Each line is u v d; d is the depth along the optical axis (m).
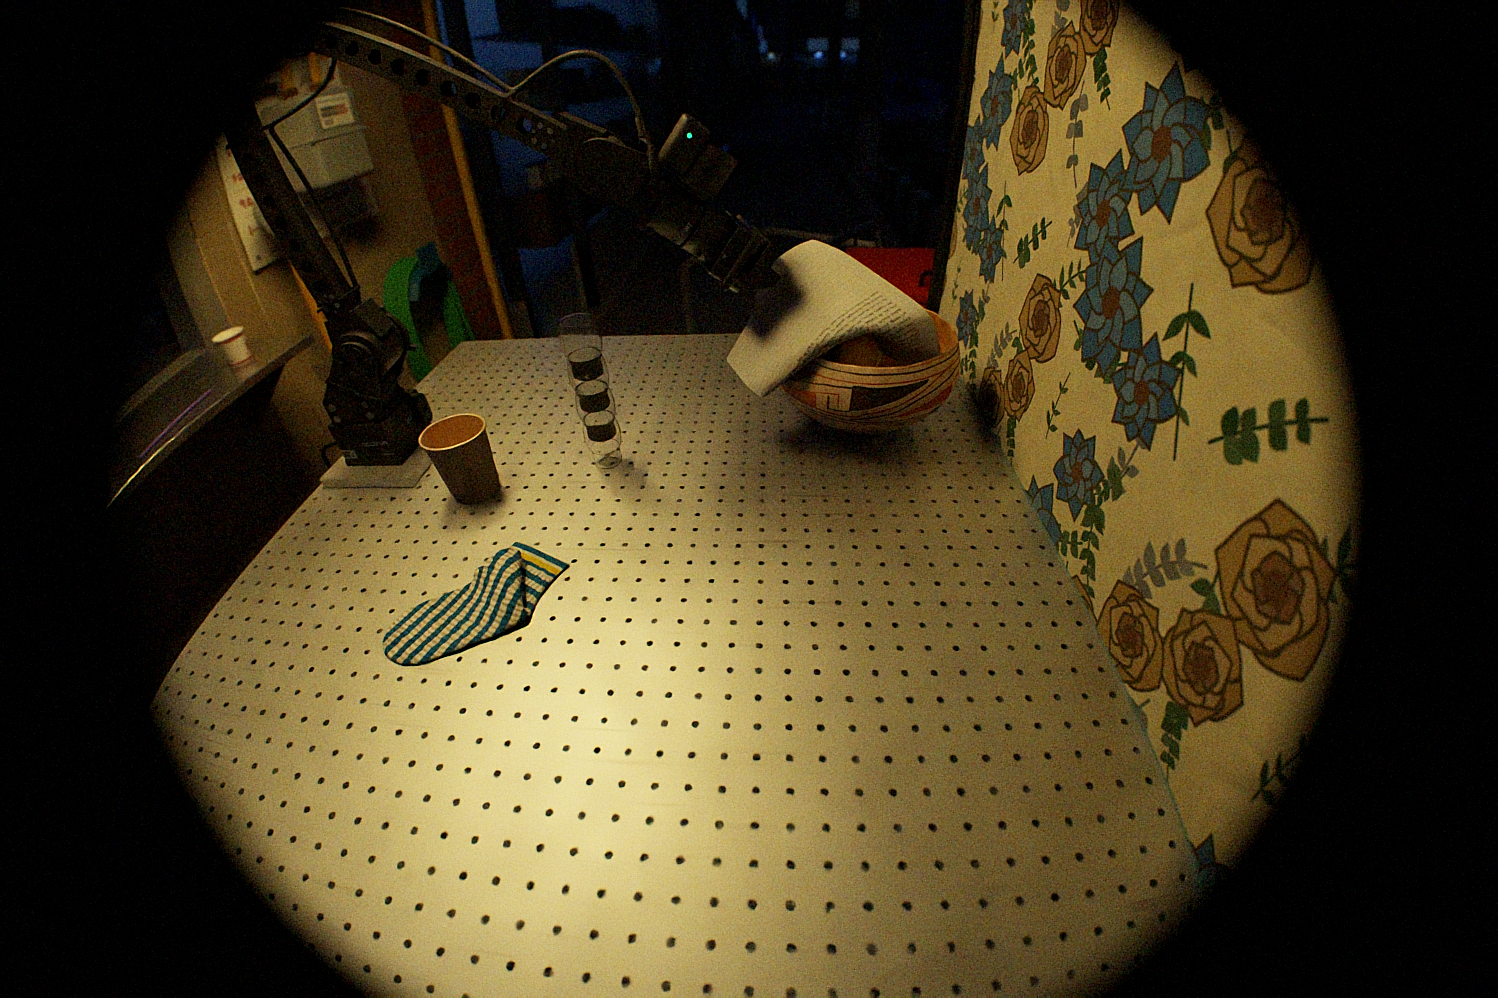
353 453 0.701
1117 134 0.416
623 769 0.406
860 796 0.383
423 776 0.401
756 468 0.699
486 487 0.662
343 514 0.660
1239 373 0.310
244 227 1.007
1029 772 0.387
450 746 0.422
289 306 1.176
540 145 0.522
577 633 0.508
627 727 0.433
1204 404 0.345
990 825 0.360
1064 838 0.347
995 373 0.722
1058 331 0.550
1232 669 0.312
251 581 0.570
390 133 1.460
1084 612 0.499
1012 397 0.670
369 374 0.633
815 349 0.610
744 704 0.446
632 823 0.375
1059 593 0.519
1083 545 0.507
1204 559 0.345
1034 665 0.459
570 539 0.609
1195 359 0.352
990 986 0.282
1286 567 0.272
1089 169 0.468
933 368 0.622
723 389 0.867
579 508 0.651
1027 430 0.629
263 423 1.125
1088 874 0.326
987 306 0.743
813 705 0.442
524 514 0.646
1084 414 0.505
